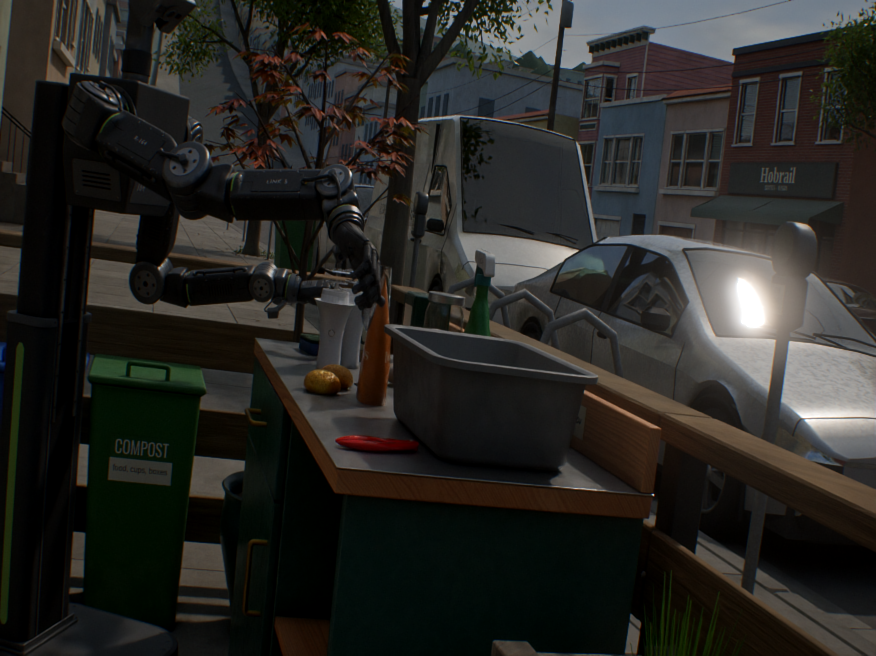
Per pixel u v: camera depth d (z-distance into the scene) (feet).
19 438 7.356
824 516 4.375
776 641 4.686
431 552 5.189
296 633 6.770
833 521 4.313
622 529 5.463
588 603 5.457
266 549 7.125
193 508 11.990
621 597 5.506
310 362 7.973
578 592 5.434
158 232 8.220
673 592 5.629
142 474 10.255
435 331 6.487
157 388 10.144
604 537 5.439
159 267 8.310
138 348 11.632
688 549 5.916
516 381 5.382
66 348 7.620
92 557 10.243
